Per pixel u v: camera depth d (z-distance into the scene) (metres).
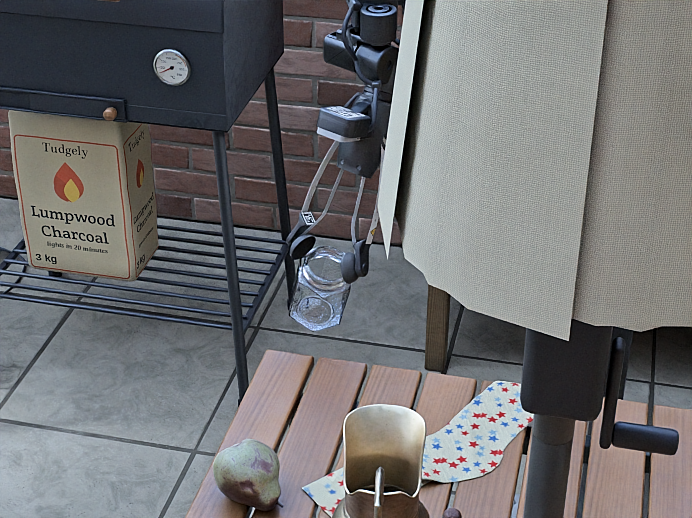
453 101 0.901
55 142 2.668
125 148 2.657
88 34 2.377
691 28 0.824
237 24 2.394
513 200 0.892
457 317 3.070
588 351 1.081
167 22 2.323
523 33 0.841
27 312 3.077
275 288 3.173
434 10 0.909
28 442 2.671
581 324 1.069
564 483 1.190
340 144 1.612
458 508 1.453
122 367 2.892
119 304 3.108
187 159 3.354
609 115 0.848
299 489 1.479
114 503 2.515
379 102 1.577
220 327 2.686
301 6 3.056
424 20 0.947
